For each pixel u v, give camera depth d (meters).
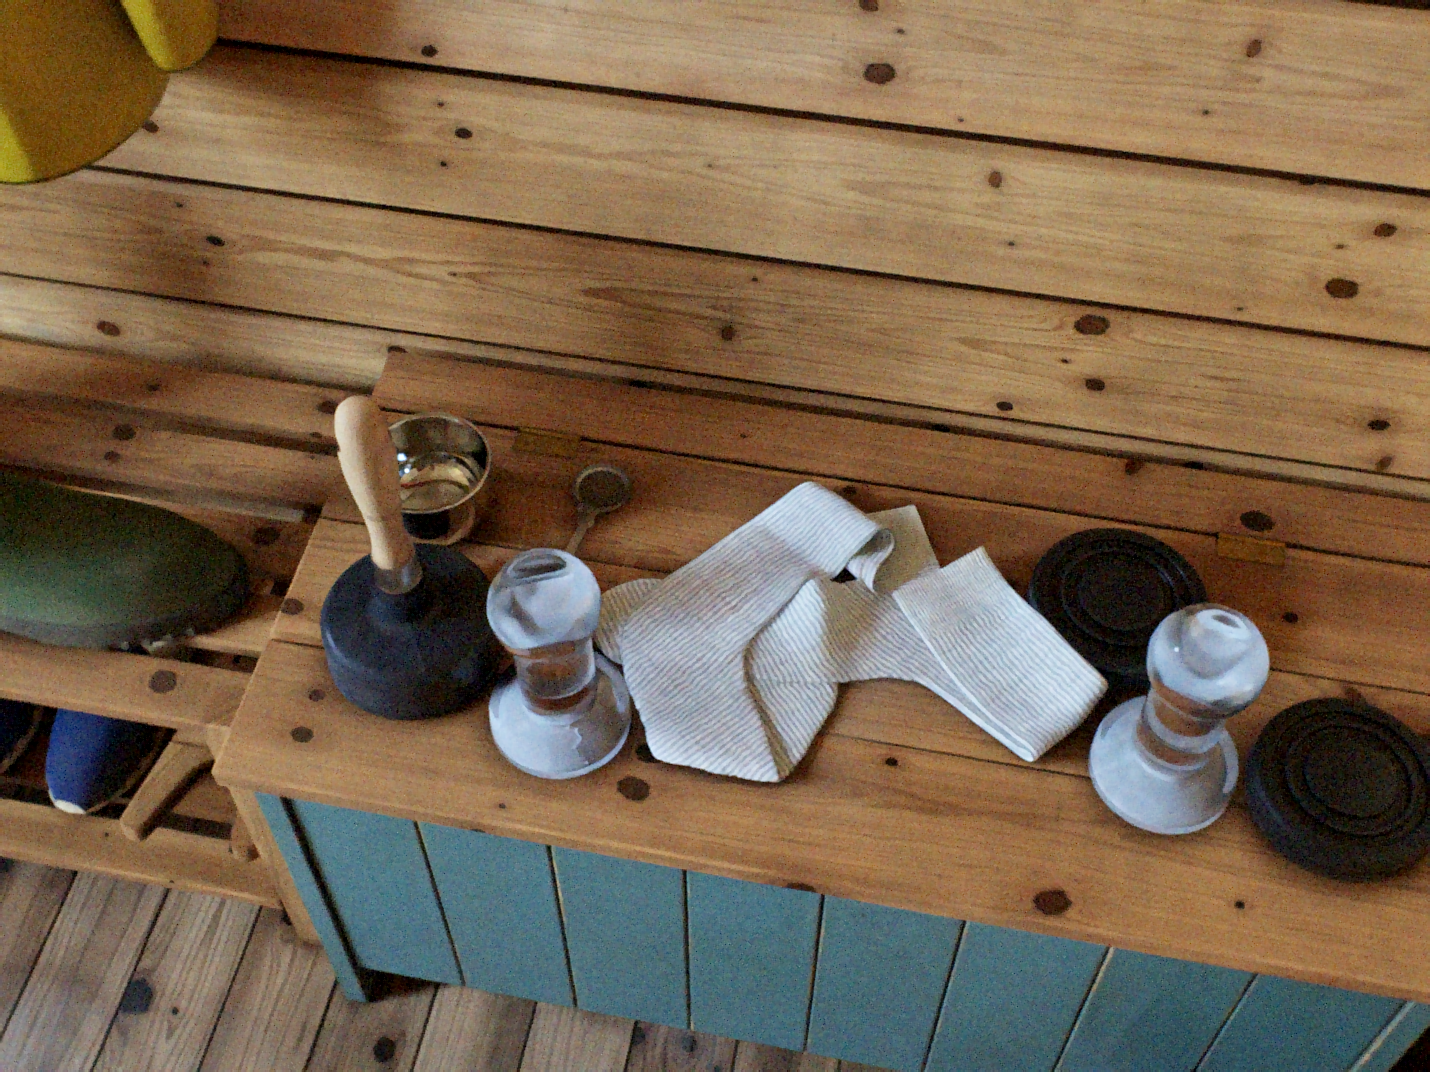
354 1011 1.559
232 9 1.194
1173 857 1.143
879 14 1.093
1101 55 1.084
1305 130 1.099
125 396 1.478
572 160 1.243
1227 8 1.041
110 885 1.635
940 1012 1.336
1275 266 1.192
